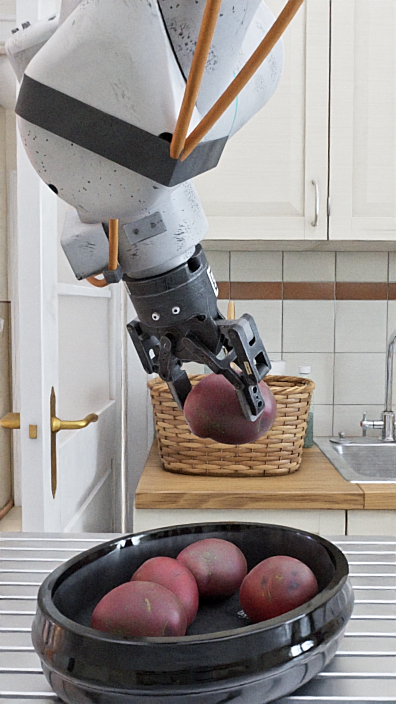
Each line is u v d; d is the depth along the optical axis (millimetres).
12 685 627
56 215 1198
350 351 1960
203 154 376
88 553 729
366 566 923
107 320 1833
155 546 798
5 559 948
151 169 339
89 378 1592
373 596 826
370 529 1410
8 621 757
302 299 1951
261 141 1614
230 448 1487
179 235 528
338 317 1954
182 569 703
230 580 747
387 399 1880
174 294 555
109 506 1802
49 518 1161
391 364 1873
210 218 1626
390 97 1606
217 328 577
